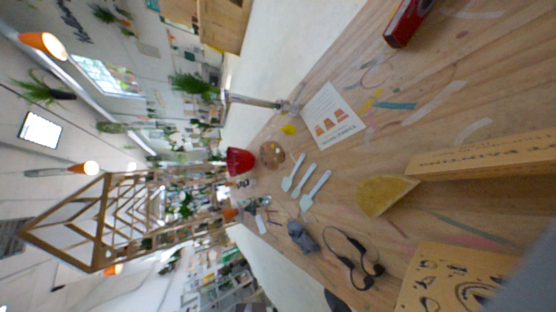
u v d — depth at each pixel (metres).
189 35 4.464
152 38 4.355
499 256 0.162
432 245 0.206
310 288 1.731
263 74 2.367
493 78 0.160
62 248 2.378
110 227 3.656
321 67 0.371
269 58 2.138
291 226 0.469
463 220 0.187
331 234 0.390
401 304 0.137
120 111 7.230
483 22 0.162
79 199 2.773
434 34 0.195
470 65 0.172
